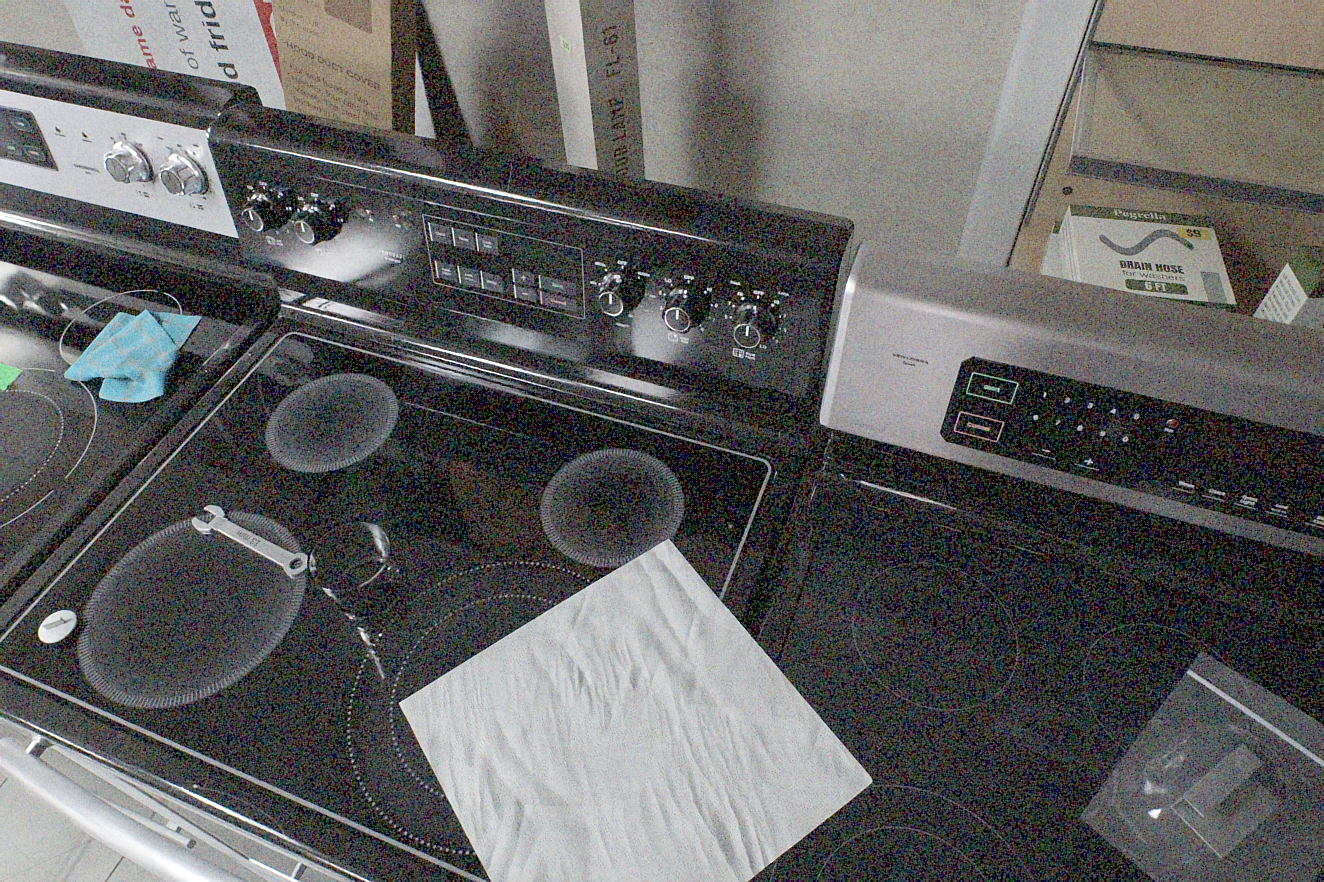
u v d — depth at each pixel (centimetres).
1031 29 129.6
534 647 86.7
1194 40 118.2
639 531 95.1
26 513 100.3
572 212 88.9
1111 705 80.6
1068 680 82.3
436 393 109.8
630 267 90.1
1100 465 79.1
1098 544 89.8
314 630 89.0
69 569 95.1
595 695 83.2
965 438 82.9
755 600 89.3
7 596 93.7
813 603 88.6
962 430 82.4
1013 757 77.9
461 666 85.7
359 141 97.2
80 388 113.0
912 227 168.0
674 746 79.6
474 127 189.5
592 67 131.6
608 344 97.8
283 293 119.3
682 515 96.3
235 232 116.2
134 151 112.6
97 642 89.2
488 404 108.2
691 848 73.9
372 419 107.4
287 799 78.2
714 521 95.6
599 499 98.1
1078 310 73.8
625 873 72.9
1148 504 79.9
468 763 79.5
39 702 85.1
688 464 100.8
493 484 100.1
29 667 87.7
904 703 81.5
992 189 150.6
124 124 111.3
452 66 179.6
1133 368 72.5
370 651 87.3
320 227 100.1
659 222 86.2
